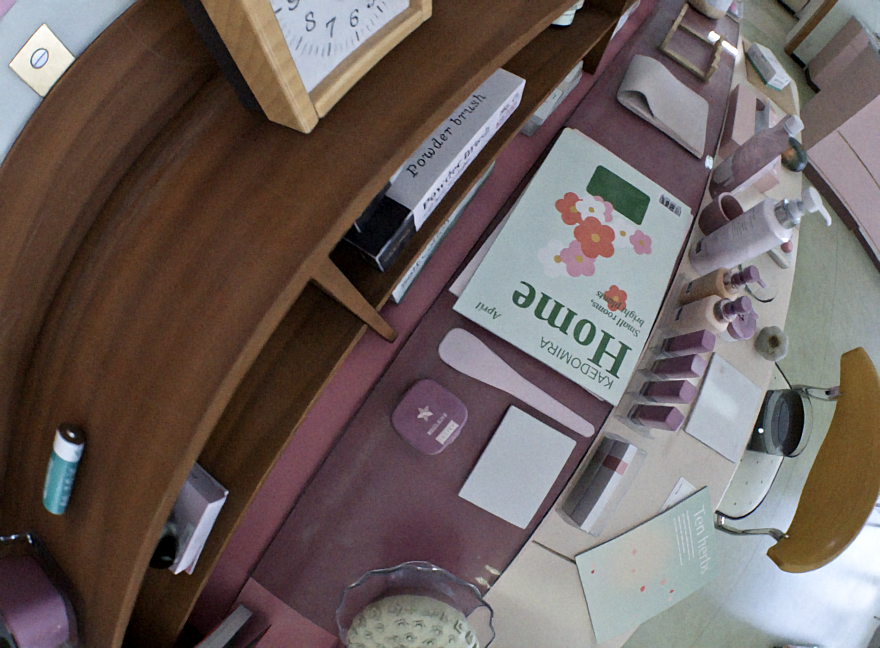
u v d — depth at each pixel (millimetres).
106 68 73
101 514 85
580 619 297
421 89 125
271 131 119
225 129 120
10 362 81
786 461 1036
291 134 119
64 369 96
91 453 90
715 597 916
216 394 100
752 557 950
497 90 224
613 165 351
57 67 52
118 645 72
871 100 666
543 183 341
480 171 242
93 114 81
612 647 287
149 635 152
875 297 1241
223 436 199
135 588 84
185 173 115
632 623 291
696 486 331
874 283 1262
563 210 335
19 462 82
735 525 983
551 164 346
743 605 898
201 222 111
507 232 328
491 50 132
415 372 322
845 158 1034
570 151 351
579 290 320
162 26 83
